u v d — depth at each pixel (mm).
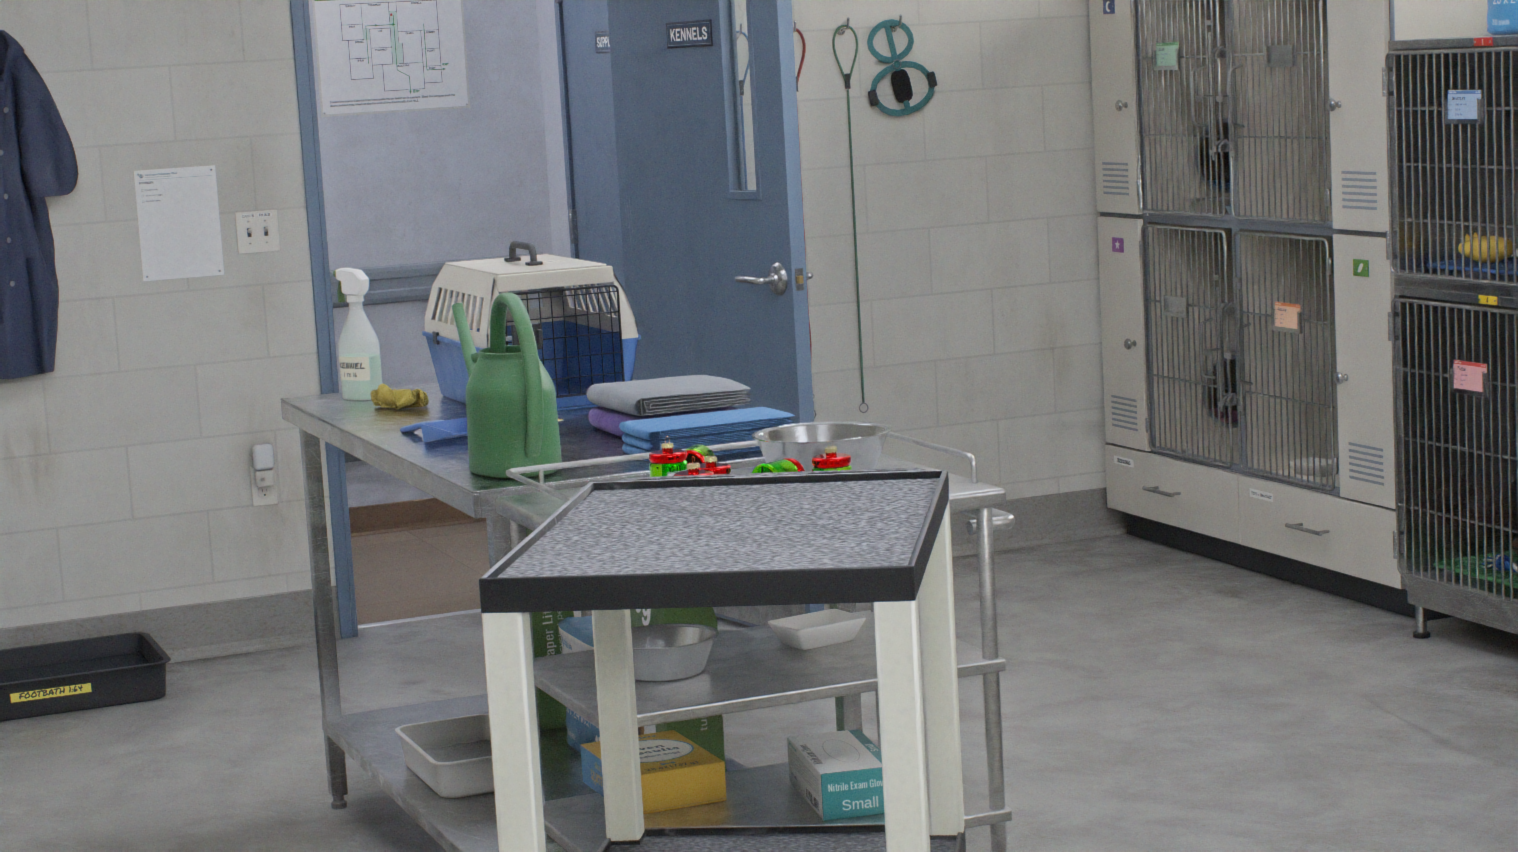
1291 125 7172
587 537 3047
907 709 2747
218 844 5557
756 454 4510
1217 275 7576
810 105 7877
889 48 7919
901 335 8069
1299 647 6757
